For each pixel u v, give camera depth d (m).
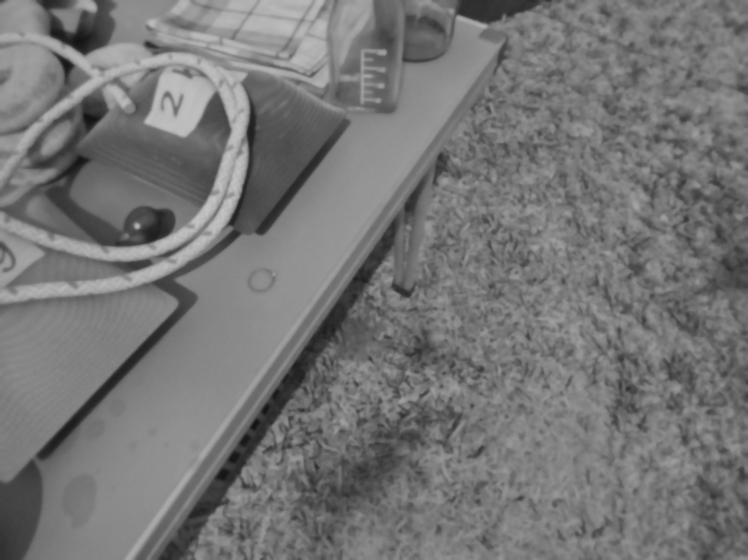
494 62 0.475
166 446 0.268
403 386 0.909
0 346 0.238
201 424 0.275
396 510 0.797
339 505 0.801
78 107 0.353
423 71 0.441
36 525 0.244
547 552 0.760
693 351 0.945
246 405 0.288
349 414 0.882
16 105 0.304
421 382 0.914
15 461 0.235
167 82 0.318
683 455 0.838
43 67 0.319
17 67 0.318
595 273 1.040
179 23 0.447
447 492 0.812
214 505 0.797
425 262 1.051
